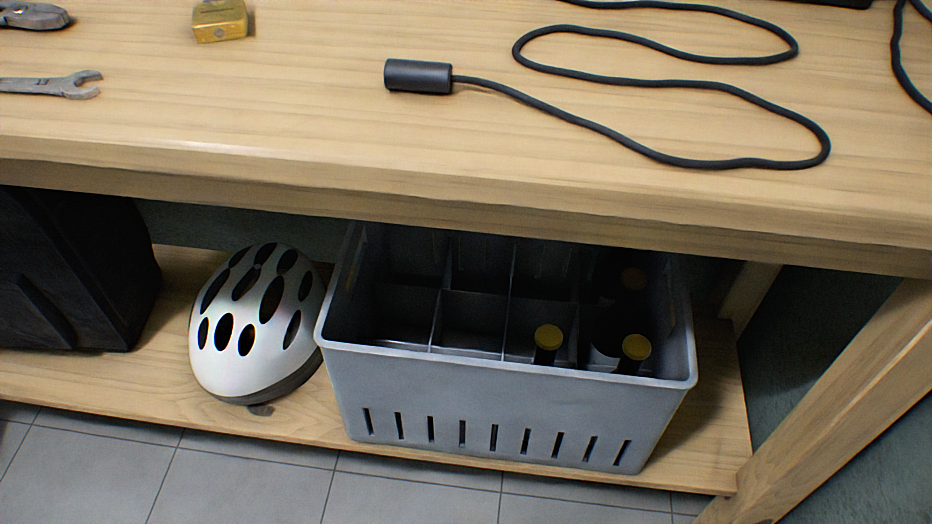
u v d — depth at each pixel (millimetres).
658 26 512
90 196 816
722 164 401
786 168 402
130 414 896
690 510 1116
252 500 1118
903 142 426
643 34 504
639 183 395
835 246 457
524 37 488
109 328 899
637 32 506
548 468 855
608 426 745
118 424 1203
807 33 511
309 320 903
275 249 940
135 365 945
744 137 425
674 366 724
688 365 672
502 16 517
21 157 441
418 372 703
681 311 720
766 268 911
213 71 466
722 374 949
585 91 454
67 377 930
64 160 438
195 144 415
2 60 476
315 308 921
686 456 867
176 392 918
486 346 968
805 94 458
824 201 388
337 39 493
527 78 463
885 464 667
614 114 438
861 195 392
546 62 477
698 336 991
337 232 1092
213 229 1128
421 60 476
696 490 846
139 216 986
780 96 455
